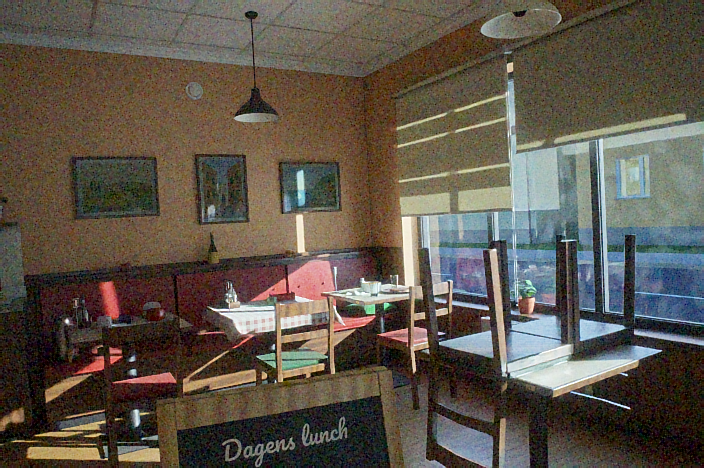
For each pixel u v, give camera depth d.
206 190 4.467
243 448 1.213
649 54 2.726
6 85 3.749
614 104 2.917
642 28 2.749
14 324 3.339
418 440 3.092
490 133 3.762
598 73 2.990
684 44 2.568
